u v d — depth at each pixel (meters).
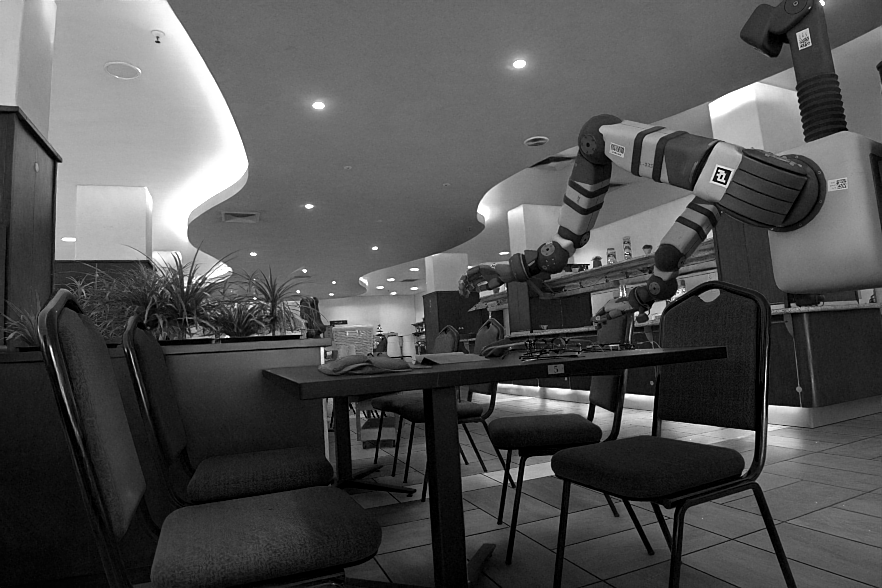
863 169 0.707
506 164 5.186
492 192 6.812
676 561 1.139
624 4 2.728
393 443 4.172
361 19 2.738
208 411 1.906
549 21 2.856
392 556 1.947
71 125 4.056
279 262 9.758
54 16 2.627
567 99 3.833
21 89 2.223
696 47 3.183
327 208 6.348
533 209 7.526
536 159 5.091
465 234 8.365
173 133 4.383
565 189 6.871
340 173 5.136
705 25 2.945
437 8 2.688
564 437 1.863
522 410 5.937
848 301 4.075
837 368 3.710
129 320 1.468
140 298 1.951
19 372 1.695
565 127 4.349
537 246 7.478
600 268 6.156
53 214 2.596
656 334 4.982
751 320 1.422
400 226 7.536
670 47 3.174
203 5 2.515
